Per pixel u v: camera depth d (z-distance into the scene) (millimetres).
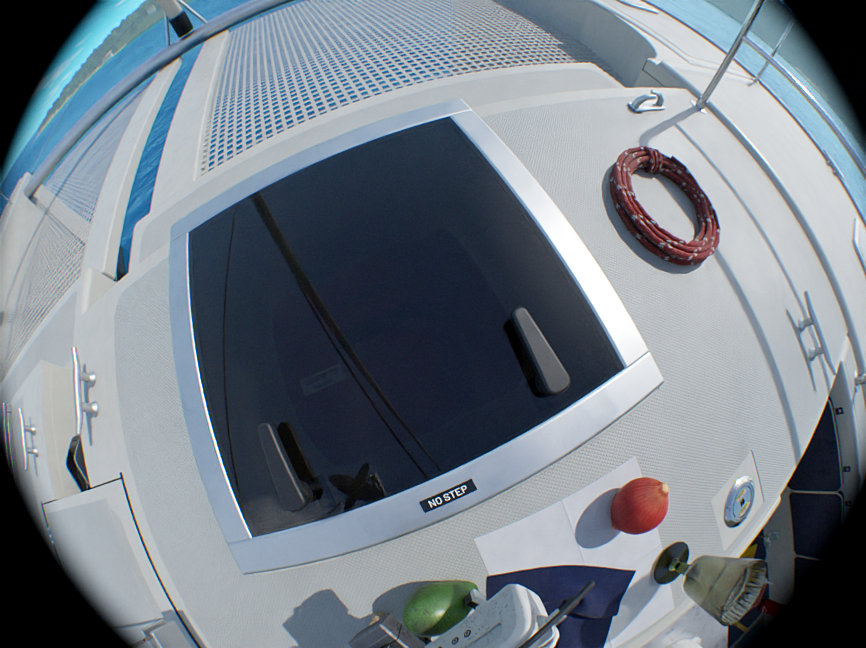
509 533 292
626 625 221
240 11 1518
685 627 255
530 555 280
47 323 559
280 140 750
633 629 216
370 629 139
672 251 384
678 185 470
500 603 178
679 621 267
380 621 146
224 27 1572
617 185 428
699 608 269
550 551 281
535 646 121
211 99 1107
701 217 426
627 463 314
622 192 419
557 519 295
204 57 1358
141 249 641
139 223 679
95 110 1267
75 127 1200
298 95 1024
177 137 953
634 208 410
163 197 814
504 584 266
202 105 1036
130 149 995
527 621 142
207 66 1259
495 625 156
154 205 805
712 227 406
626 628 219
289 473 258
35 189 1154
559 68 894
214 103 1088
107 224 801
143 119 1111
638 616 225
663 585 240
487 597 260
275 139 754
